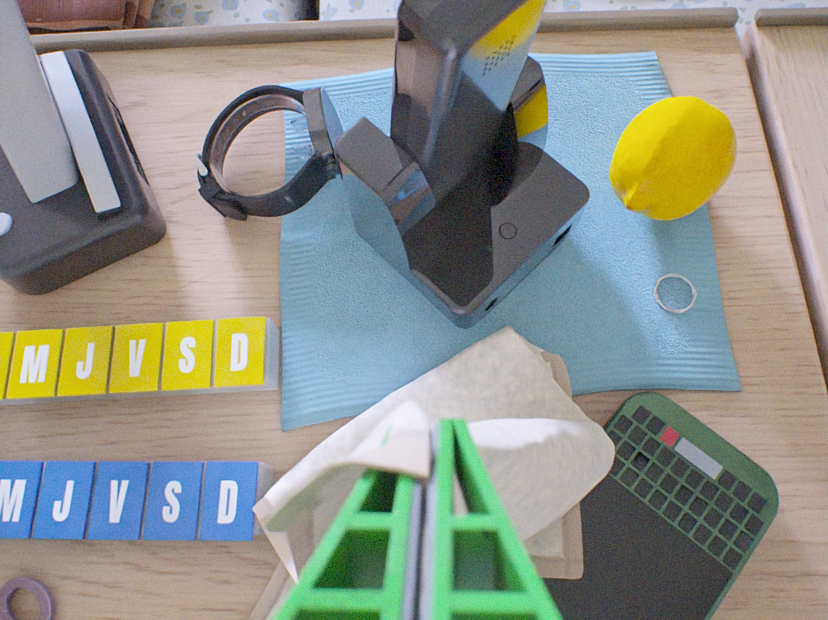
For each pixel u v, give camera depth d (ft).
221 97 1.219
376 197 0.840
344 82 1.209
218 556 0.935
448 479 0.294
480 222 0.990
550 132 1.161
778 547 0.914
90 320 1.069
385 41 1.253
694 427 0.936
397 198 0.840
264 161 1.166
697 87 1.193
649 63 1.203
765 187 1.116
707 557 0.873
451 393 0.964
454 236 0.983
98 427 1.006
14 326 1.070
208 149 1.100
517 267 0.967
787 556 0.910
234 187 1.149
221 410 1.010
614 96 1.179
